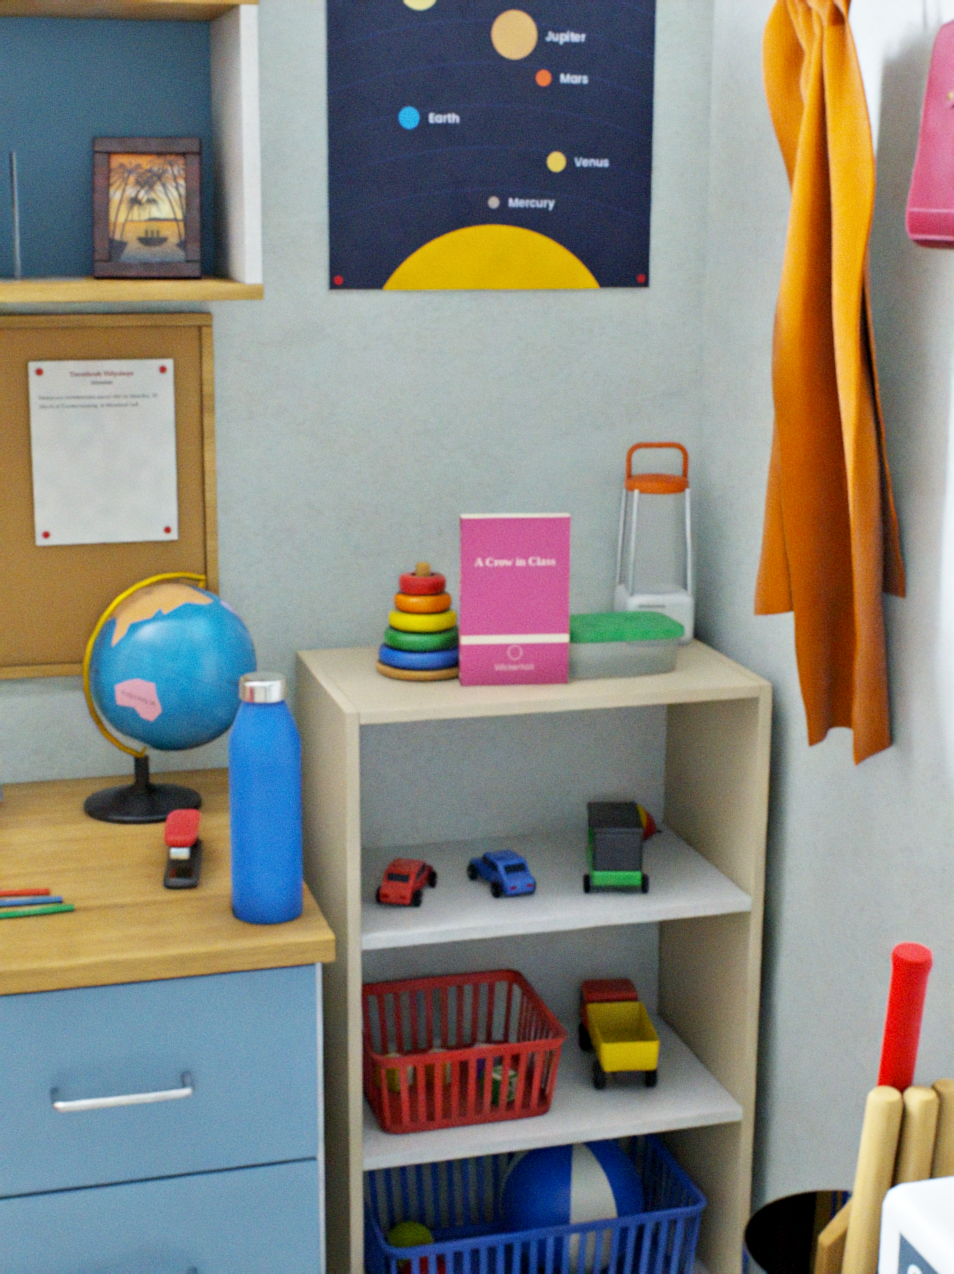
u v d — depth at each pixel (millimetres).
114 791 2288
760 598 2054
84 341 2280
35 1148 1872
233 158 2128
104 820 2232
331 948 1899
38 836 2182
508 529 2224
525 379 2451
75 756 2397
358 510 2428
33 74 2203
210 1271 1953
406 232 2364
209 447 2343
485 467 2462
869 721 2031
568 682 2283
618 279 2452
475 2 2326
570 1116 2379
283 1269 1975
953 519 1914
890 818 2077
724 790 2405
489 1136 2327
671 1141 2655
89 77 2220
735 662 2388
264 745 1882
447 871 2426
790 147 2014
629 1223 2418
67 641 2352
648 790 2603
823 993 2263
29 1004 1839
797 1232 2014
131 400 2306
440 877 2404
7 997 1831
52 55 2204
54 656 2352
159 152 2151
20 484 2296
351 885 2192
